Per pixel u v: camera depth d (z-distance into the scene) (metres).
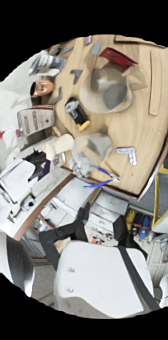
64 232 0.069
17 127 0.199
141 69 0.078
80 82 0.152
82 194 1.821
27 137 0.281
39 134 0.345
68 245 0.052
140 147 0.232
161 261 1.066
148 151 0.228
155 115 0.157
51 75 0.114
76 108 0.207
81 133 0.286
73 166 0.385
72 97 0.189
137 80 0.110
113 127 0.229
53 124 0.298
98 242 1.568
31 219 0.454
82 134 0.287
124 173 0.318
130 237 0.103
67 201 1.640
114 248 0.069
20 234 0.323
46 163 0.321
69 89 0.177
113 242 1.590
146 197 1.586
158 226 0.391
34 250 0.596
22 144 0.269
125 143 0.246
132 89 0.134
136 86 0.124
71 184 2.002
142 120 0.182
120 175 0.333
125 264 0.050
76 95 0.190
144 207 1.801
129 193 0.368
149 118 0.170
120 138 0.242
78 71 0.116
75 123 0.248
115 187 0.389
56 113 0.263
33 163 0.176
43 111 0.214
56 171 0.589
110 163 0.318
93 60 0.079
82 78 0.140
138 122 0.190
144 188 0.301
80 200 1.701
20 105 0.146
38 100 0.219
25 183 0.139
